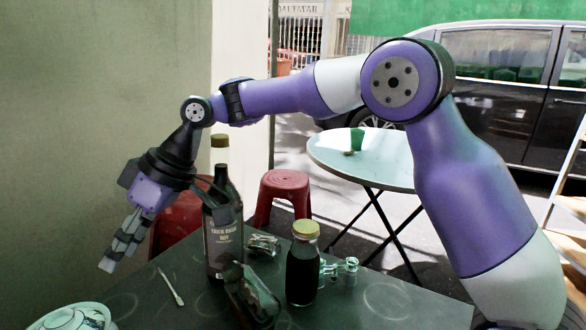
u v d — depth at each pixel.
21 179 0.909
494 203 0.210
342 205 2.395
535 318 0.211
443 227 0.233
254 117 0.352
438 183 0.223
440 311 0.530
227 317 0.494
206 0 1.397
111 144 1.125
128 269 1.317
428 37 2.888
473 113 2.776
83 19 0.960
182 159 0.355
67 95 0.960
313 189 2.635
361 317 0.508
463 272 0.233
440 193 0.223
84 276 1.155
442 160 0.223
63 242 1.054
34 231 0.969
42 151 0.935
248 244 0.636
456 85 2.782
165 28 1.249
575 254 1.526
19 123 0.873
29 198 0.937
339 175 1.115
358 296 0.551
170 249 0.646
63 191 1.015
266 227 2.051
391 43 0.222
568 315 0.228
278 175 1.770
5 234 0.909
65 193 1.022
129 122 1.167
